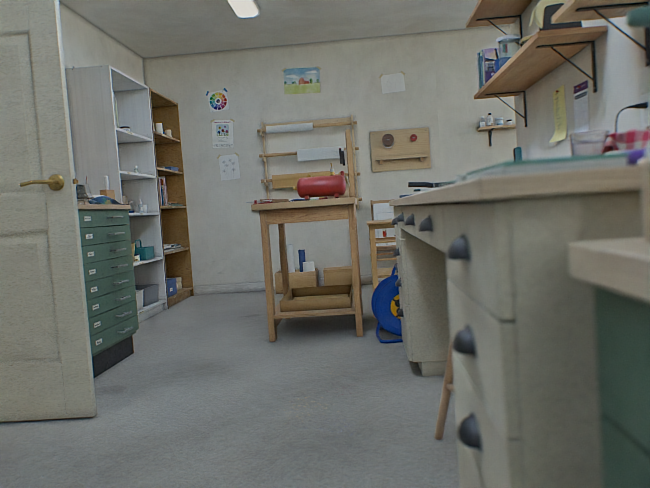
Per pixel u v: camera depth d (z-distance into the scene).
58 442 2.156
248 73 5.933
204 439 2.084
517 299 0.720
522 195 0.694
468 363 0.987
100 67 4.338
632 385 0.560
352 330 3.767
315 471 1.764
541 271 0.716
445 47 5.794
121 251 3.379
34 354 2.391
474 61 5.784
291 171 5.962
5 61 2.325
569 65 2.248
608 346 0.611
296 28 5.376
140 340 3.932
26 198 2.350
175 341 3.818
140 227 5.188
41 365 2.386
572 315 0.717
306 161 5.946
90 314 2.953
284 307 3.692
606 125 1.951
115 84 4.879
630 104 1.770
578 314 0.717
